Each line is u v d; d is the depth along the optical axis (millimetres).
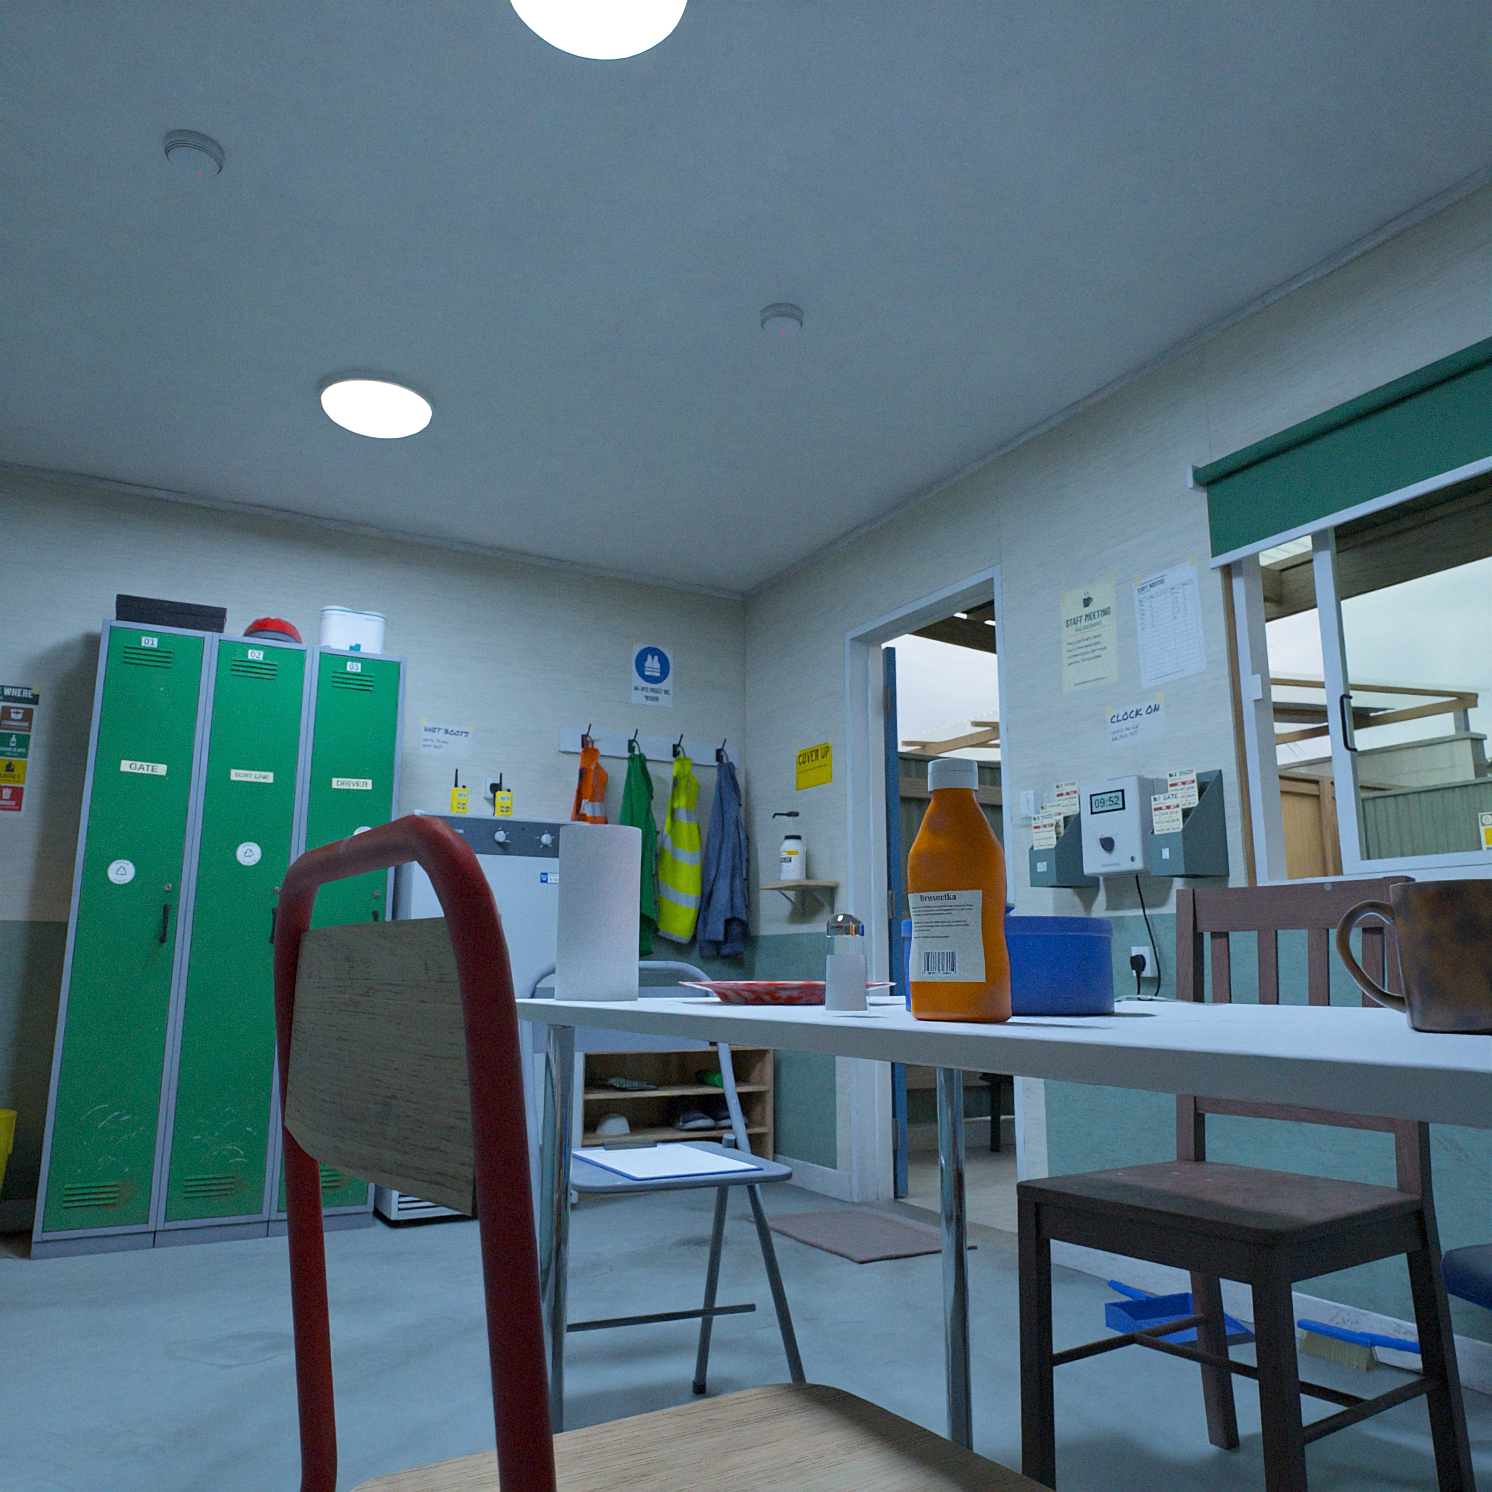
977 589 3816
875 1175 4050
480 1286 2921
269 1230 3453
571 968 1531
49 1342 2468
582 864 1552
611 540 4520
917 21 2053
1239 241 2664
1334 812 8266
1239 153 2379
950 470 3880
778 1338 2514
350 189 2499
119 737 3474
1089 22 2053
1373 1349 2387
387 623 4374
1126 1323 2551
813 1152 4264
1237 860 2798
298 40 2100
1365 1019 985
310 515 4284
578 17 1940
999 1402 2143
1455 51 2115
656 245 2687
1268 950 2001
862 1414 844
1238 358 2939
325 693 3781
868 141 2349
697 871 4619
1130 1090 3013
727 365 3216
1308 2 2009
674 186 2486
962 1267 1812
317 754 3737
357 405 3301
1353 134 2324
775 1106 4525
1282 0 2006
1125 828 2956
